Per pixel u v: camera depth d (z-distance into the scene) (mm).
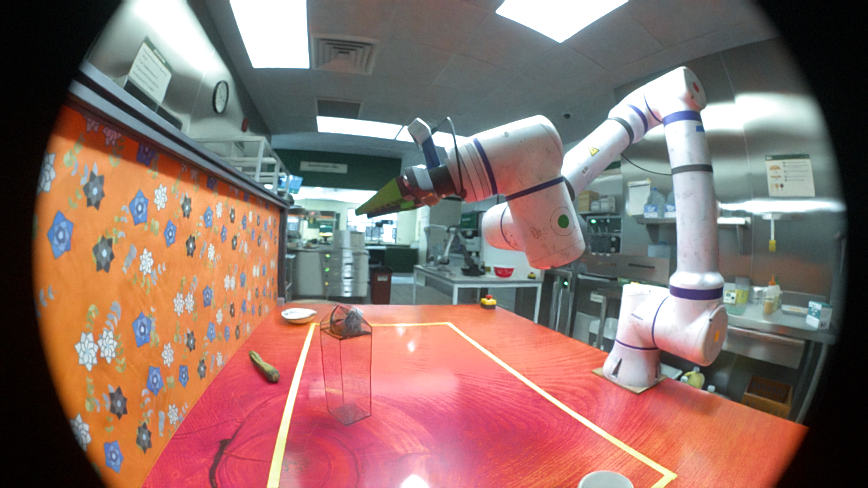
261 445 373
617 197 3019
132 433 180
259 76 2123
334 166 5014
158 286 341
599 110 2604
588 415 548
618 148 568
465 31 1693
